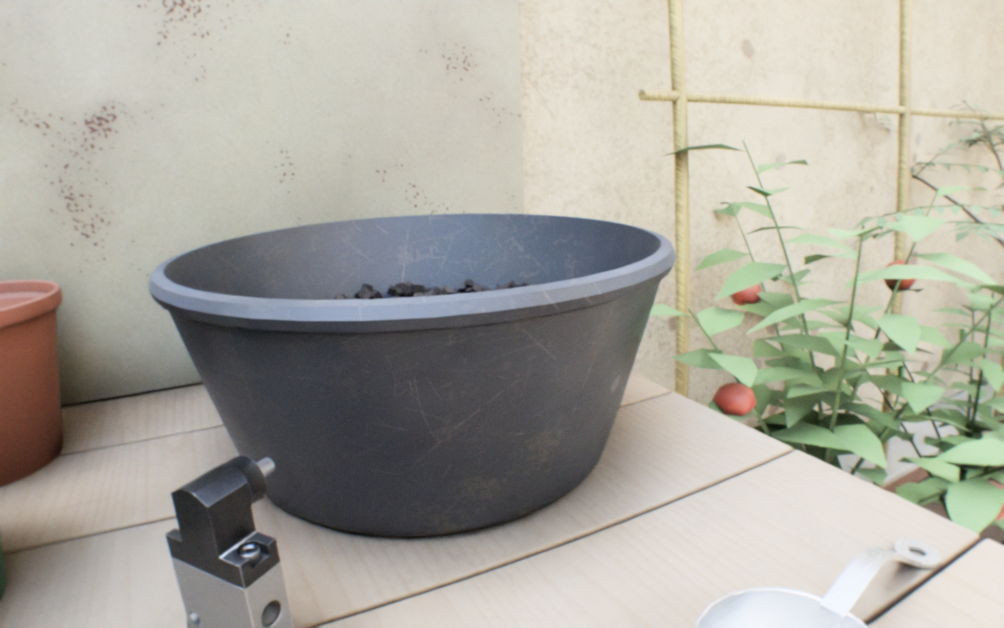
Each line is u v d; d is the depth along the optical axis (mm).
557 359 261
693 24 701
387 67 518
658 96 591
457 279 504
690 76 714
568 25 628
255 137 482
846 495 307
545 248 474
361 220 493
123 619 235
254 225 496
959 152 1046
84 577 260
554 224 470
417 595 258
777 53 774
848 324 531
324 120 504
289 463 279
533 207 653
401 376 241
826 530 280
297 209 509
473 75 555
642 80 684
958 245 1109
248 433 286
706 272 788
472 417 257
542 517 309
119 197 445
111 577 261
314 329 227
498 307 230
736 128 764
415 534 288
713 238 782
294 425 262
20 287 401
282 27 473
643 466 354
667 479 338
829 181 874
